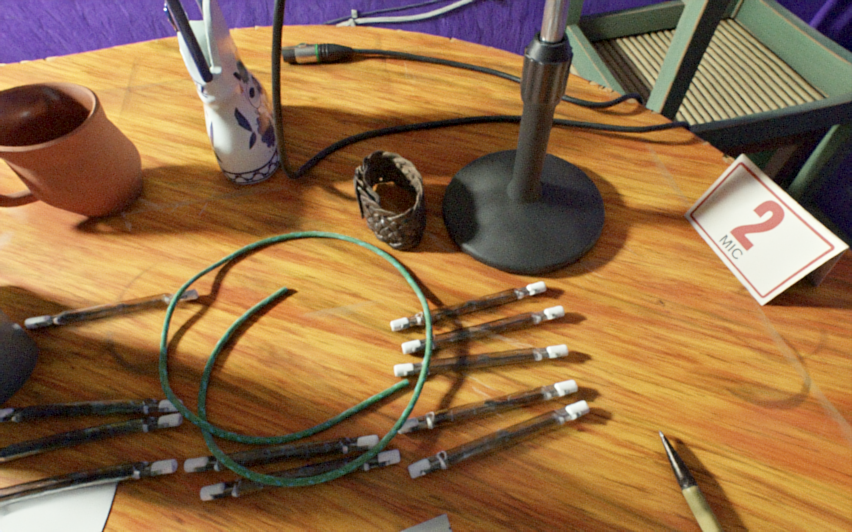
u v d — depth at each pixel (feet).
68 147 1.180
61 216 1.404
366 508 0.940
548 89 0.978
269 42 1.878
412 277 1.237
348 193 1.414
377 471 0.977
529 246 1.214
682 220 1.308
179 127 1.610
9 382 1.082
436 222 1.339
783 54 3.161
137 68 1.811
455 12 3.573
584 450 0.985
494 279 1.224
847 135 2.859
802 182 3.154
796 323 1.126
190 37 1.119
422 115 1.600
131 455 1.015
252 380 1.097
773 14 3.194
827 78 2.937
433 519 0.923
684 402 1.032
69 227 1.379
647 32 3.485
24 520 0.963
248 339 1.156
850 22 4.046
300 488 0.965
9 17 3.152
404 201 1.388
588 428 1.009
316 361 1.116
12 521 0.965
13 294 1.257
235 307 1.208
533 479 0.958
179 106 1.673
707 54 3.273
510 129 1.543
